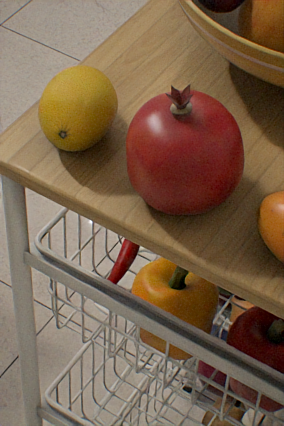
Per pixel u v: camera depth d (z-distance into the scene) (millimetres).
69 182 704
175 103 637
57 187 701
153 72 795
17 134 738
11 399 1545
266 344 804
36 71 2115
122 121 752
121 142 736
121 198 695
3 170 723
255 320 822
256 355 797
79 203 695
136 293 851
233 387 846
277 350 798
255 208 693
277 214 632
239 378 736
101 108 695
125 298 780
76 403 1544
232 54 710
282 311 640
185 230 676
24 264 812
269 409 834
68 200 700
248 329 813
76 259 1750
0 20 2238
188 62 806
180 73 796
